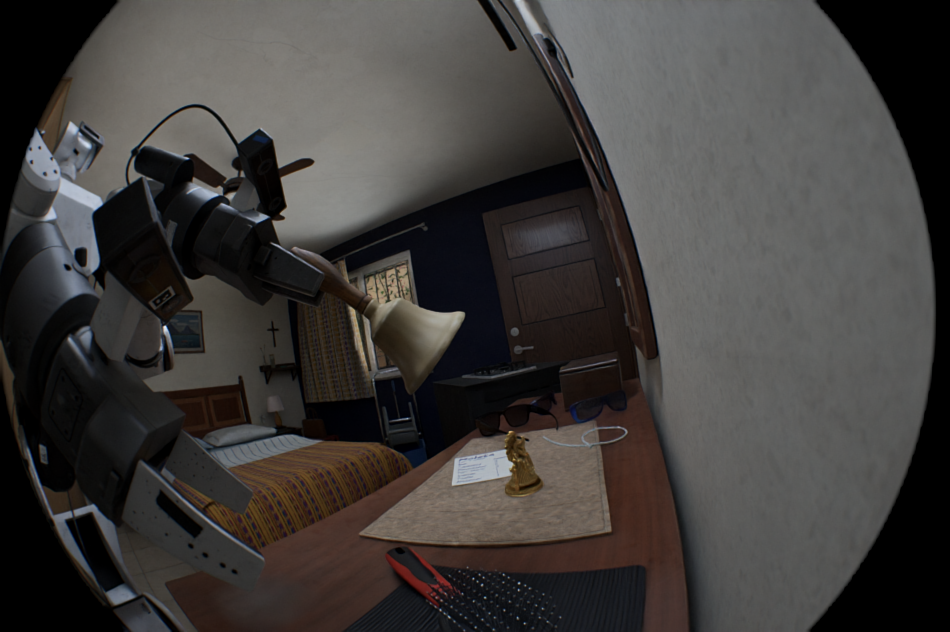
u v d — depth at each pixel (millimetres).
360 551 304
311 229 2941
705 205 141
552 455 549
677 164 165
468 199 2910
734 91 63
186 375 2382
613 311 2283
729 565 106
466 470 556
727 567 108
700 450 236
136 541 930
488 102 1704
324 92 1319
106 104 523
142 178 73
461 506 409
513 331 2515
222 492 147
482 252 2849
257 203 293
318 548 305
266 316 3508
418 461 2409
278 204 329
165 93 773
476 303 2861
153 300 120
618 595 161
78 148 176
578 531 282
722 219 123
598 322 2317
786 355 78
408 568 236
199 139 1226
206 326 2723
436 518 379
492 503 403
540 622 142
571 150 2382
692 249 193
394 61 1240
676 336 329
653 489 322
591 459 480
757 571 67
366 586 231
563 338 2398
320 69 1148
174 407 135
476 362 2849
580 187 2525
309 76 1168
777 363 87
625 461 438
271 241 267
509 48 577
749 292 109
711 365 193
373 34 1027
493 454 623
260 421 3085
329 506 1468
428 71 1363
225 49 761
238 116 1223
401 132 1862
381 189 2550
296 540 321
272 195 308
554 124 2002
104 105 516
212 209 246
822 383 52
